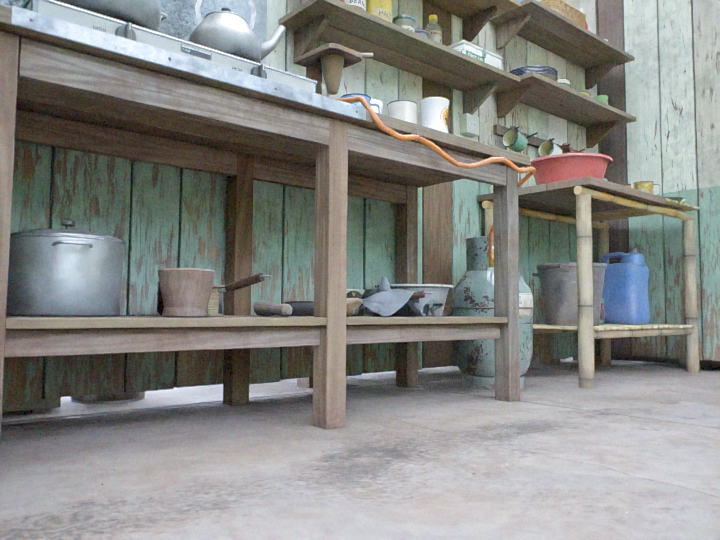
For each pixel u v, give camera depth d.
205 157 1.820
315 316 1.545
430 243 2.547
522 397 2.069
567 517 0.863
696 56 3.125
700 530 0.815
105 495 0.950
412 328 1.740
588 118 3.245
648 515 0.874
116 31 1.276
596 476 1.080
